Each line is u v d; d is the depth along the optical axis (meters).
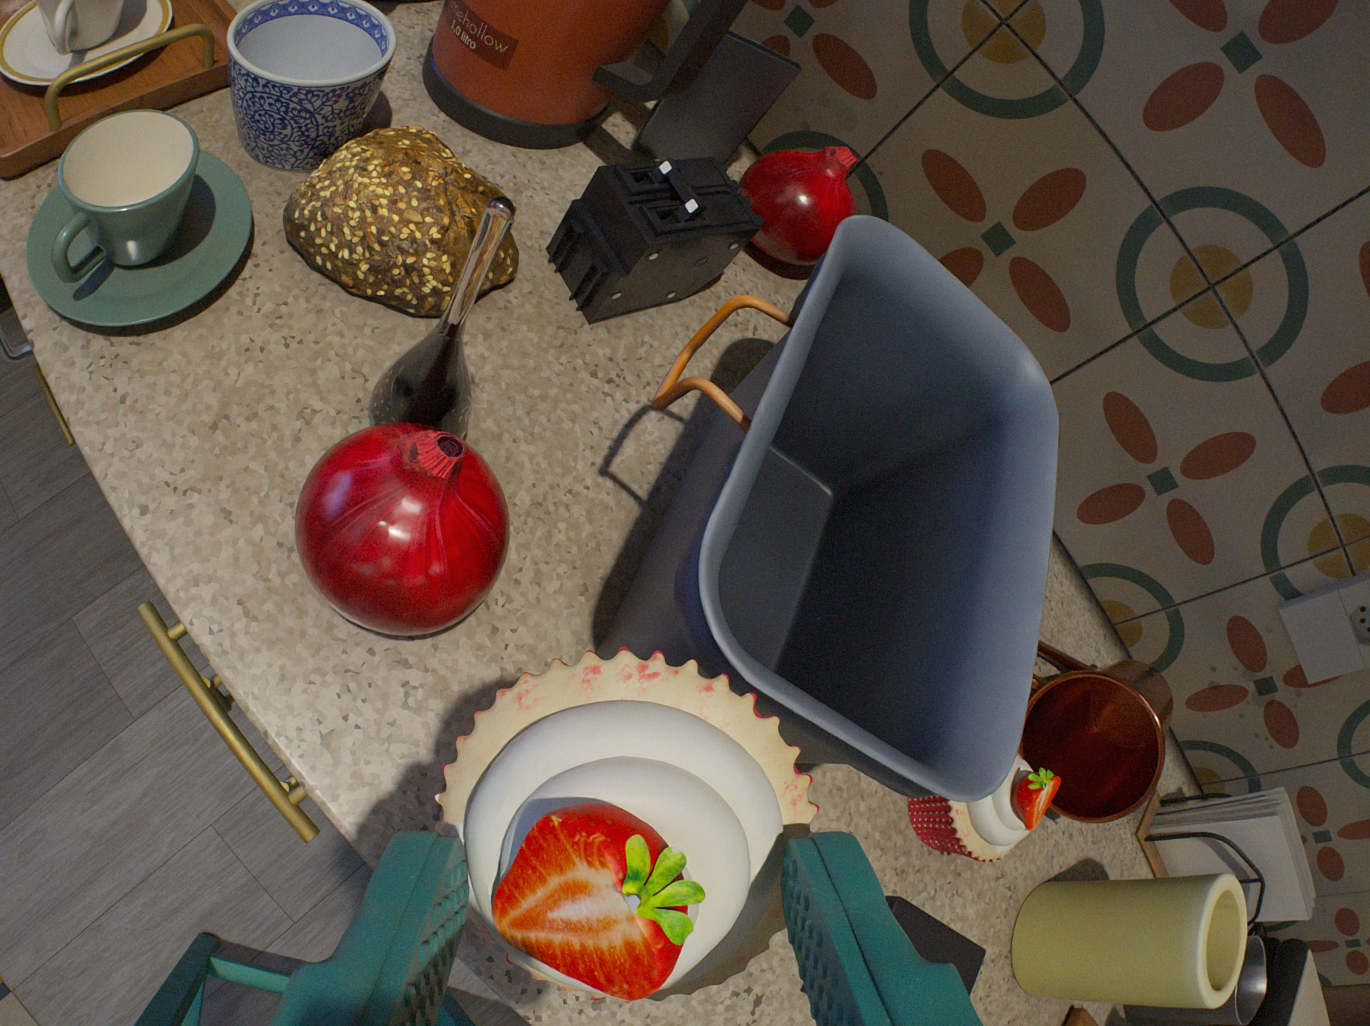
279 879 0.895
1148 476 0.429
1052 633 0.469
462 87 0.357
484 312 0.343
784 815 0.119
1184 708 0.494
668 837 0.102
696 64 0.328
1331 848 0.432
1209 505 0.406
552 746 0.108
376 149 0.304
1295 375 0.324
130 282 0.256
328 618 0.264
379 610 0.227
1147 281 0.364
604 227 0.337
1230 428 0.371
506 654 0.293
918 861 0.352
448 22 0.334
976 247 0.430
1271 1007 0.370
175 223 0.251
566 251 0.354
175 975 0.585
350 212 0.287
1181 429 0.396
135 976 0.734
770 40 0.432
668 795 0.102
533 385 0.342
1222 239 0.318
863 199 0.464
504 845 0.103
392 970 0.073
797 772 0.124
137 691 0.884
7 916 0.664
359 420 0.296
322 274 0.309
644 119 0.453
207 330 0.274
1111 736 0.450
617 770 0.104
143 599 0.930
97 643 0.874
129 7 0.284
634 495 0.348
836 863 0.099
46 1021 0.633
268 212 0.305
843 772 0.350
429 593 0.230
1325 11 0.205
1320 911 0.462
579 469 0.339
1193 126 0.295
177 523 0.246
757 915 0.113
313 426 0.285
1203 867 0.426
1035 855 0.395
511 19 0.312
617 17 0.317
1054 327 0.424
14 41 0.240
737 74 0.379
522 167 0.388
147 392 0.254
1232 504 0.393
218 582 0.247
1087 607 0.503
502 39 0.323
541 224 0.379
